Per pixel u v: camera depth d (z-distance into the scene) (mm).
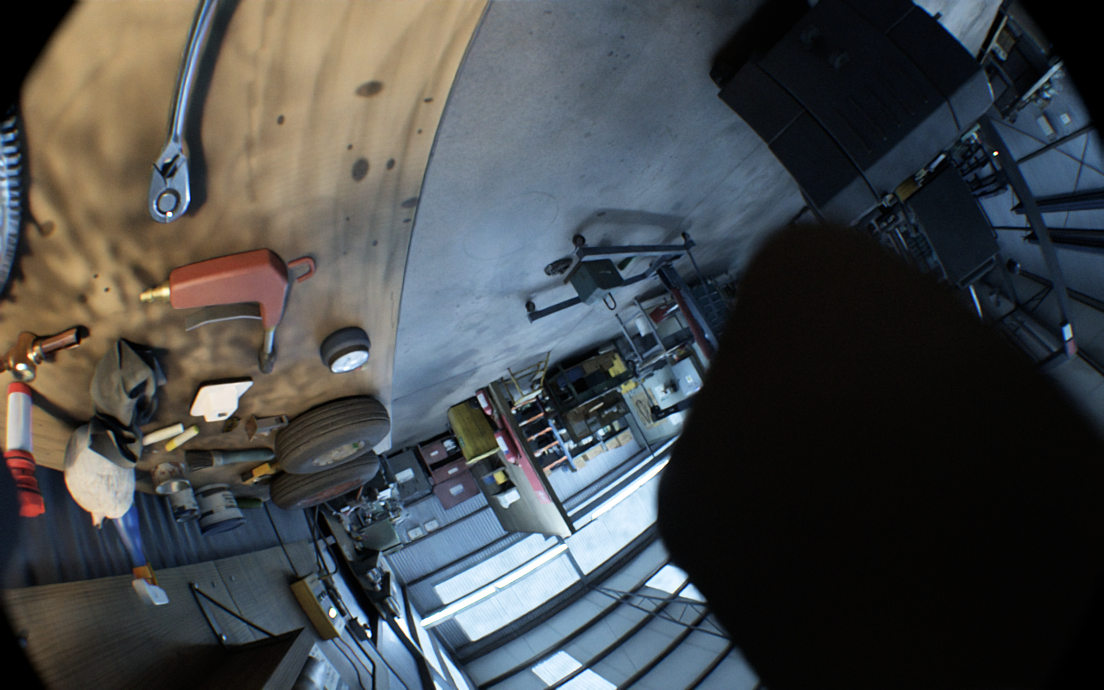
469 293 2525
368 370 539
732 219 3724
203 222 138
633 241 3080
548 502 5284
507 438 5431
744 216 3811
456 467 7475
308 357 394
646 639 5573
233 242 176
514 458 5368
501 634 6936
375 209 254
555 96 1164
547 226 2188
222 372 287
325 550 2268
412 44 130
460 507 7883
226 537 777
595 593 7947
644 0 722
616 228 2672
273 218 189
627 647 5545
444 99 186
